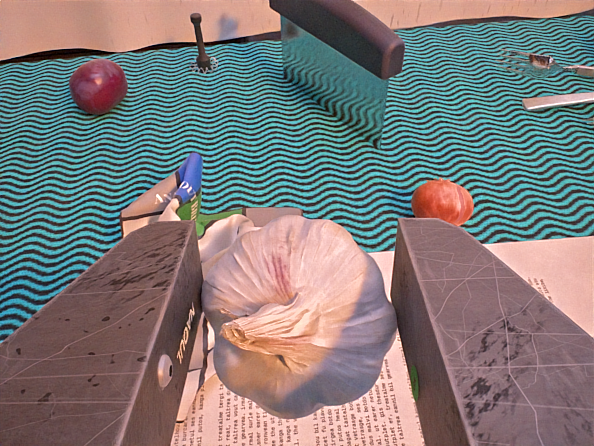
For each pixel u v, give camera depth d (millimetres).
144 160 449
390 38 371
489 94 507
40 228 396
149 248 116
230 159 447
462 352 87
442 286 103
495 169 431
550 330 92
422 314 101
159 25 576
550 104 480
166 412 98
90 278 107
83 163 448
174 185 354
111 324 95
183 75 543
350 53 405
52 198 419
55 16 560
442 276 106
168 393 99
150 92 522
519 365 85
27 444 73
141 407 83
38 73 553
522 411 77
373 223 392
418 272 107
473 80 525
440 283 104
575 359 86
